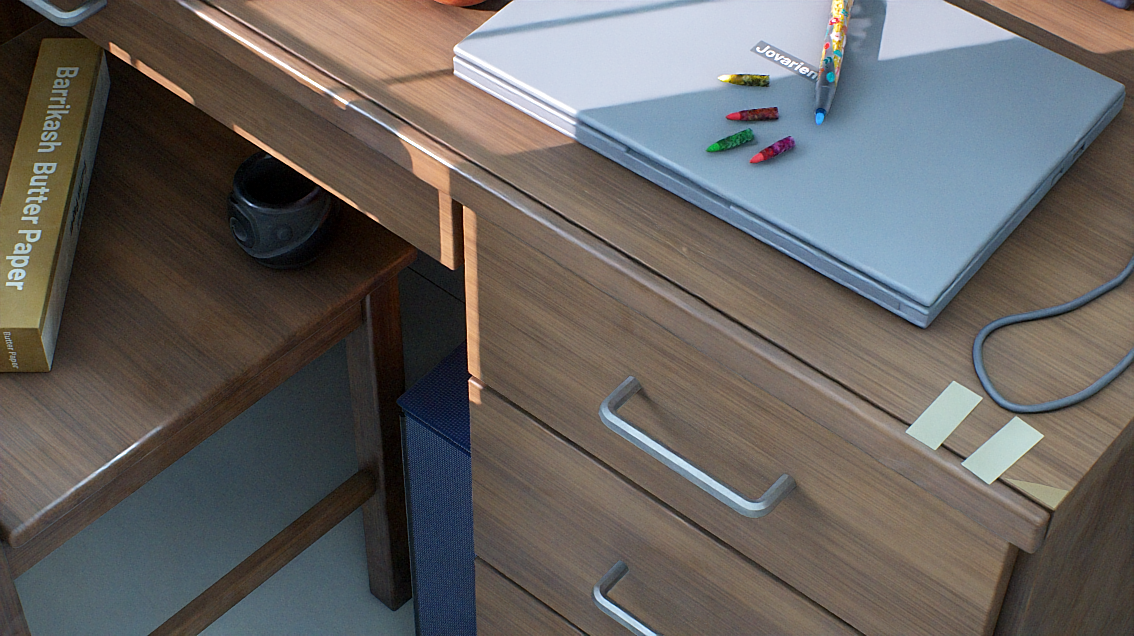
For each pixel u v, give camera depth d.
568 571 1.378
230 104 1.316
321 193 1.479
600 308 1.168
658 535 1.271
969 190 1.121
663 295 1.100
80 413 1.428
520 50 1.195
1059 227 1.137
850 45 1.202
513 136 1.181
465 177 1.161
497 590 1.466
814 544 1.162
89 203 1.568
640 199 1.147
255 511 1.929
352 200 1.283
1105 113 1.178
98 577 1.876
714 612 1.280
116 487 1.440
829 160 1.136
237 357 1.465
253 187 1.525
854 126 1.155
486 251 1.214
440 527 1.662
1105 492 1.108
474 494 1.404
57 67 1.601
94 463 1.398
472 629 1.735
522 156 1.170
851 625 1.194
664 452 1.150
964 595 1.095
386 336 1.592
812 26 1.214
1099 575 1.226
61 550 1.895
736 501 1.128
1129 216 1.144
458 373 1.603
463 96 1.203
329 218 1.491
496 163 1.165
